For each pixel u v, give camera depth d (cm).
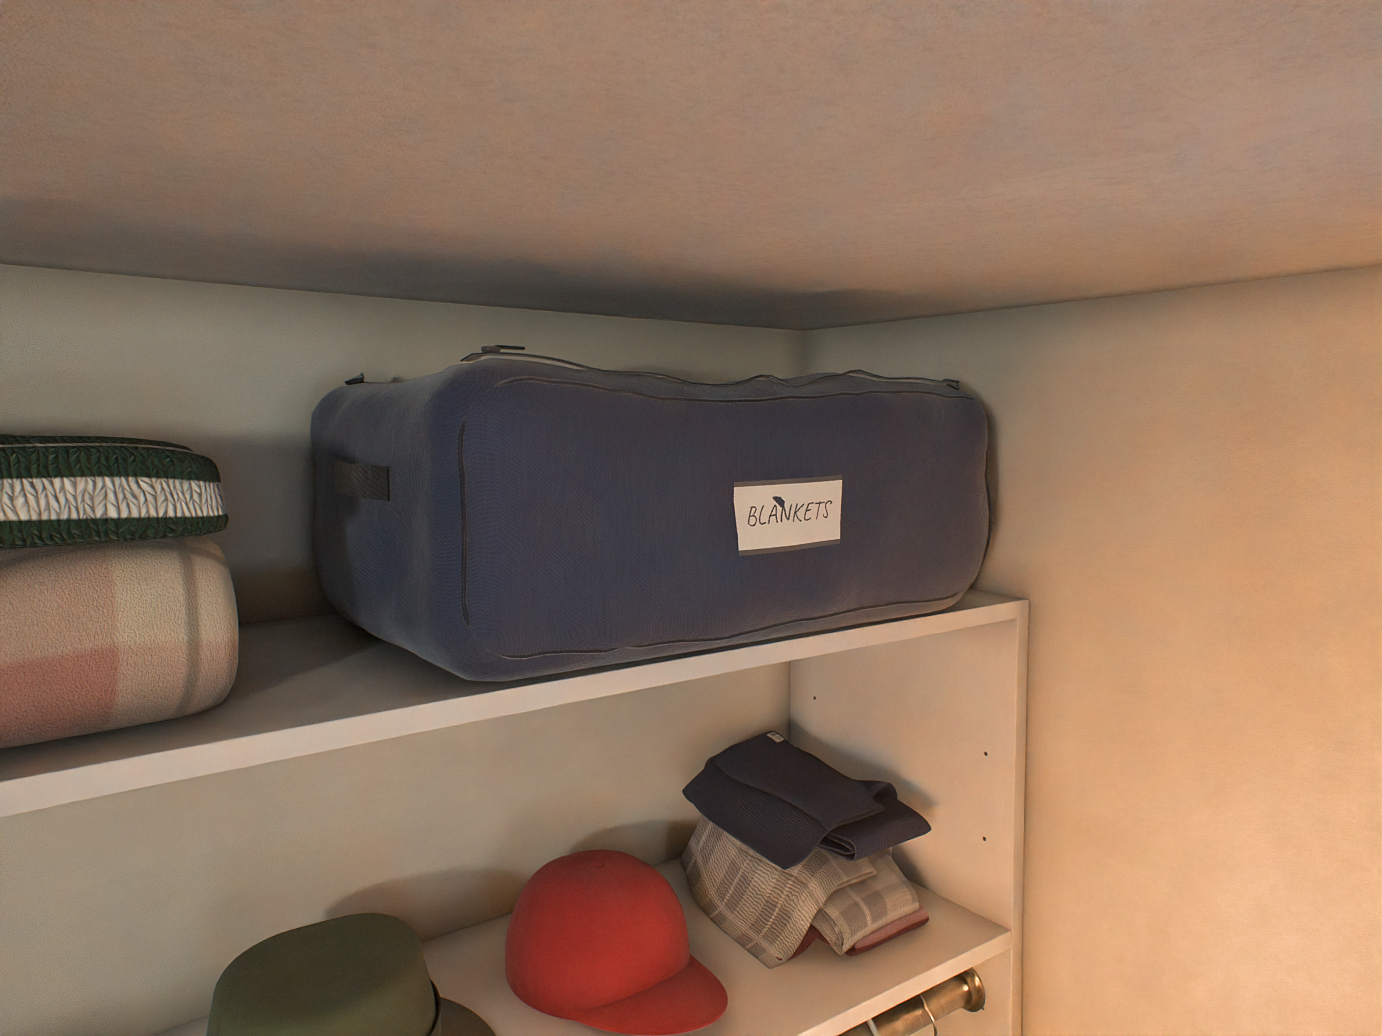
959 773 113.2
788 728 136.2
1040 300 100.3
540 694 71.8
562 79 35.8
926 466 90.8
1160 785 96.9
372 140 43.8
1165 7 30.1
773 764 115.7
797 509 81.0
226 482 91.5
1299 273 83.8
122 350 86.0
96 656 57.1
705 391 79.2
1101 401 99.3
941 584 93.9
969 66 34.6
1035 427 105.4
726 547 76.9
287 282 88.7
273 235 66.4
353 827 101.0
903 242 67.7
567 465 68.6
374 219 60.7
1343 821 84.7
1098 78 36.0
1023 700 107.4
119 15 31.1
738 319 117.9
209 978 94.1
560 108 39.0
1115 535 98.9
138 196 55.6
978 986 112.6
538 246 69.4
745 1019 92.5
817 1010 94.0
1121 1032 102.0
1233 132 43.0
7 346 81.4
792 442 80.5
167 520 58.2
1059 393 102.9
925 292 93.7
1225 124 41.8
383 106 39.1
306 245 69.9
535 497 67.7
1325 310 83.5
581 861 101.1
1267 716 88.8
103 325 85.1
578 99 38.0
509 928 99.5
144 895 90.3
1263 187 53.0
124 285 85.8
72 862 86.8
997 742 108.8
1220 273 83.2
